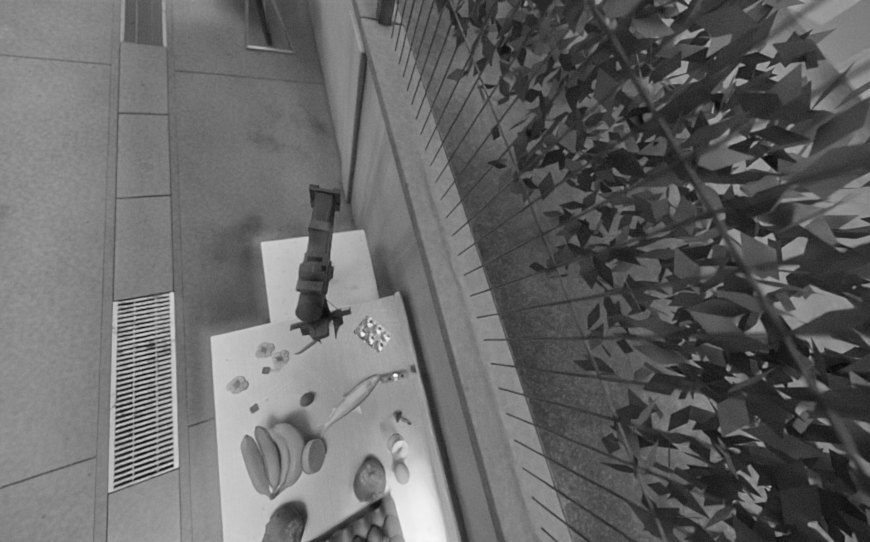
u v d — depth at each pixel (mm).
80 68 1683
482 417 632
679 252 547
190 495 1251
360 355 898
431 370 870
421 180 796
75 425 1203
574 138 668
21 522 1074
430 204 779
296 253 1003
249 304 1574
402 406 890
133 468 1223
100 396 1257
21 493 1096
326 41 1822
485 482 607
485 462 602
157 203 1586
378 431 845
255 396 772
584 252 829
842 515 441
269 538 652
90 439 1204
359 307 947
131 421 1265
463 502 790
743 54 221
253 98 2009
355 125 1277
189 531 1214
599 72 570
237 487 699
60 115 1567
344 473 782
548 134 831
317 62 2319
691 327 547
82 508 1135
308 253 658
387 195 1025
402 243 944
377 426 848
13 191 1390
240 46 2117
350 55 1100
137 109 1717
